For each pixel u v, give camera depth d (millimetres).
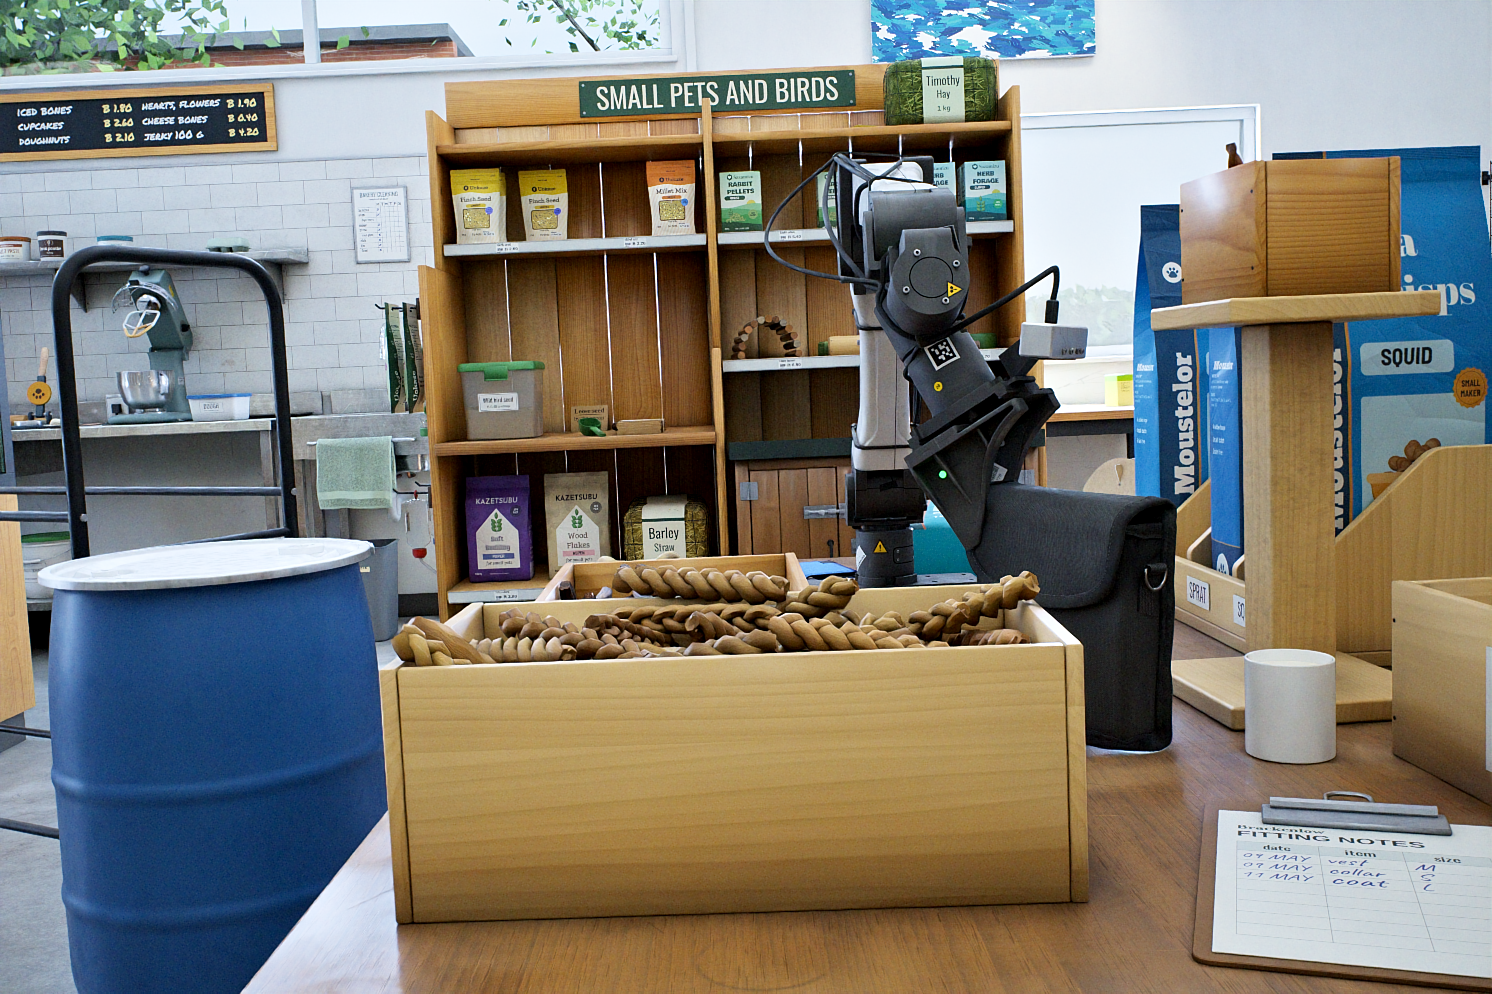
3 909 2730
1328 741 934
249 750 1876
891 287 1021
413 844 716
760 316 3604
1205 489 1564
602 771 710
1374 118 5917
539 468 3994
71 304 5930
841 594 854
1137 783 905
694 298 3957
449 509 3619
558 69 5873
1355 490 1212
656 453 3993
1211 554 1444
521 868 716
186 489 2968
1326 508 1072
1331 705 935
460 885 717
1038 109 5903
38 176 5884
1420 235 1221
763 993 622
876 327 1373
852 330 3968
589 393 3977
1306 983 608
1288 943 641
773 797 709
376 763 2068
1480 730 836
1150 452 1603
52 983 2370
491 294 3951
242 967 1889
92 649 1862
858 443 1446
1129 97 5901
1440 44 5893
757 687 704
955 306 1006
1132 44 5883
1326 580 1077
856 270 1114
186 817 1856
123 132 5865
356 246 5911
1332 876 720
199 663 1851
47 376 5955
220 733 1859
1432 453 1191
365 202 5896
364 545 2124
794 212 3939
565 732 709
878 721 704
